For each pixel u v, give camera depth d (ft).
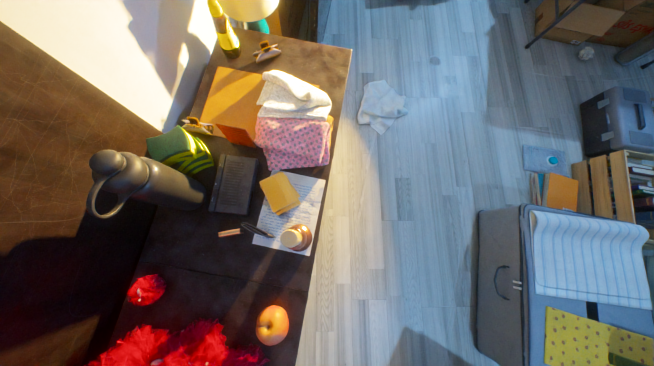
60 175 1.372
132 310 1.807
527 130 4.704
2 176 1.133
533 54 5.140
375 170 4.372
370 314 3.801
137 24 1.766
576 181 4.207
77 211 1.504
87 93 1.435
